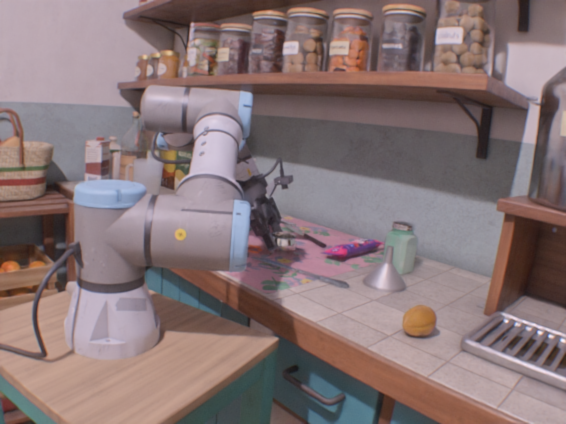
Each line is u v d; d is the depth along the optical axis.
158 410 0.420
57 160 1.668
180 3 1.412
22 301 1.343
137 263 0.513
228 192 0.539
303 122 1.364
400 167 1.123
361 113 1.201
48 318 0.576
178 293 1.051
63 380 0.442
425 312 0.634
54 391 0.420
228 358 0.539
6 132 1.500
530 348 0.579
